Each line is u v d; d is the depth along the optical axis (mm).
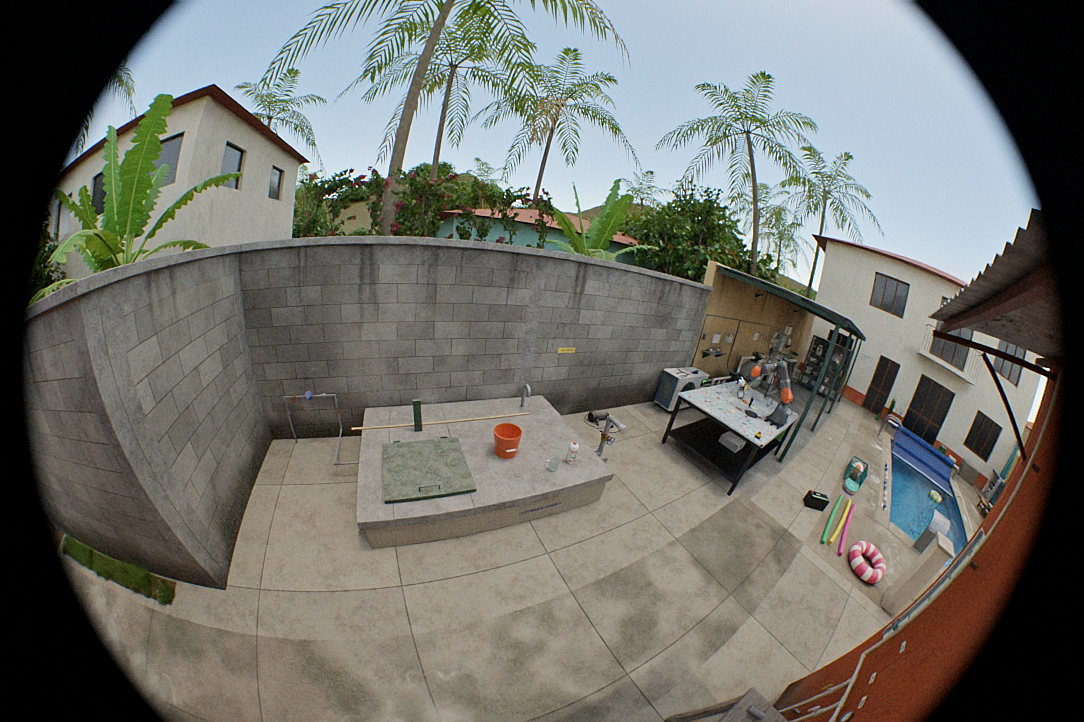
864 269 6461
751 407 3563
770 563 1969
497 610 1606
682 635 1435
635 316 4194
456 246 2734
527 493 2290
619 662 1274
